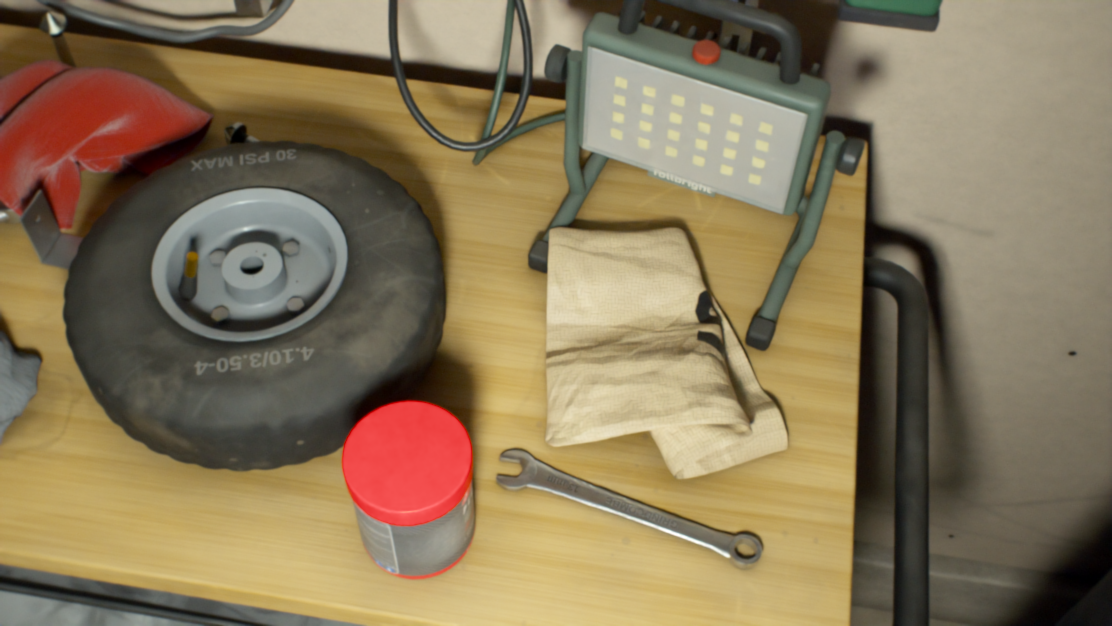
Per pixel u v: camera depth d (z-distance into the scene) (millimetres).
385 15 1089
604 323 900
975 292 1254
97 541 804
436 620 778
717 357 858
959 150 1104
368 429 744
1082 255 1185
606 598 788
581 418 844
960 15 990
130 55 1063
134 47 1069
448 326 907
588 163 984
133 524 811
